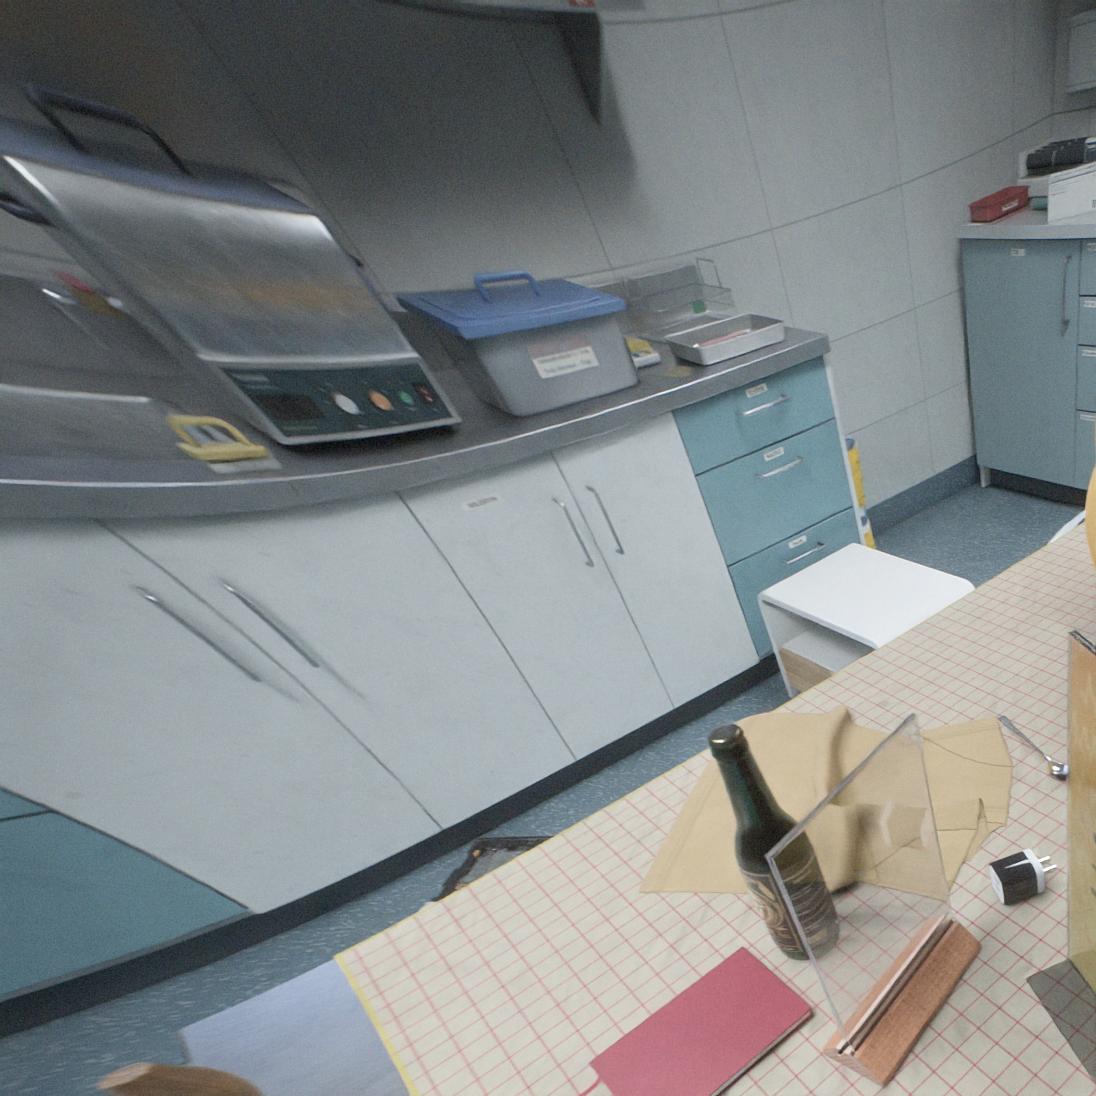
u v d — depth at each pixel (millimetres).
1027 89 3179
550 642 2142
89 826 1812
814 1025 620
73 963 1903
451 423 1965
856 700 950
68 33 1969
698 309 2373
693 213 2537
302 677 1846
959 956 631
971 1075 571
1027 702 901
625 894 756
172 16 2009
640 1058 607
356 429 1818
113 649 1705
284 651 1812
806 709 950
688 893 746
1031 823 755
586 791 2411
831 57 2684
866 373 3131
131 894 1882
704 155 2518
